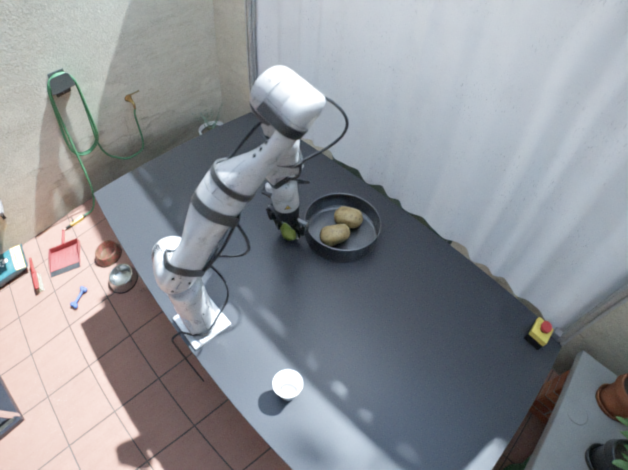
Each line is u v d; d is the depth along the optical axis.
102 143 2.112
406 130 1.070
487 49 0.724
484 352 0.929
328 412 0.827
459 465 0.727
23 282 1.807
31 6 1.335
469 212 1.071
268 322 0.980
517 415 0.801
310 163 1.411
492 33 0.687
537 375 0.873
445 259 1.137
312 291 1.048
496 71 0.738
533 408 1.417
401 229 1.211
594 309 0.794
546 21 0.576
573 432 0.991
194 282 0.801
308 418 0.816
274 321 0.983
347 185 1.338
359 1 0.899
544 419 1.389
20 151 1.661
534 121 0.731
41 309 1.705
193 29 2.071
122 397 1.460
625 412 0.957
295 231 1.097
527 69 0.669
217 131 1.540
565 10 0.545
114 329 1.684
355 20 0.958
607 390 1.025
